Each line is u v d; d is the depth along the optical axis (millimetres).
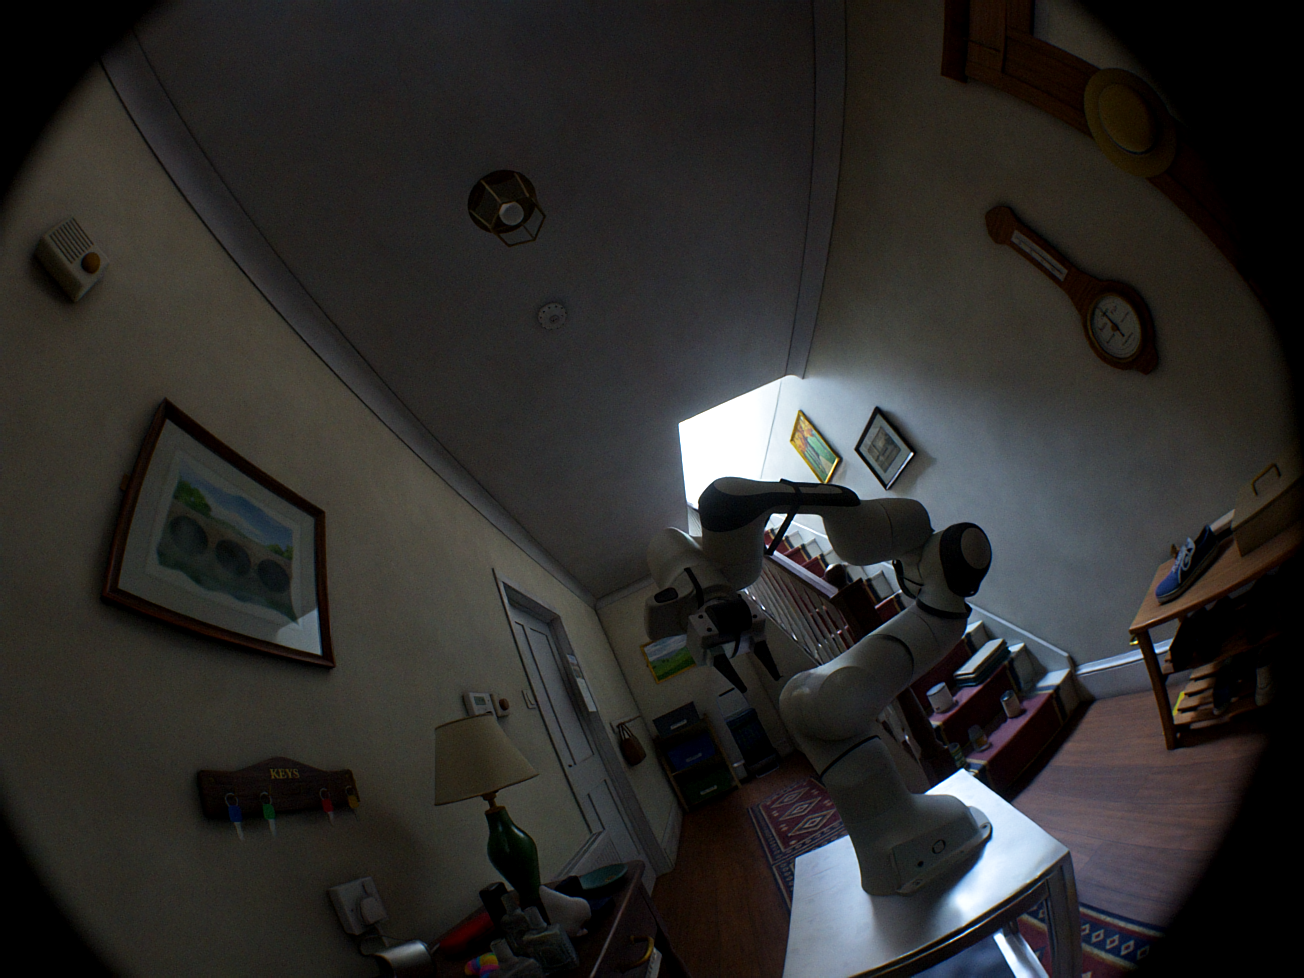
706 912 1304
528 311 1475
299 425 915
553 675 2488
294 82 425
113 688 208
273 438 785
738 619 450
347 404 1238
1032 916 268
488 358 1580
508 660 1675
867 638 528
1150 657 394
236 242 681
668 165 1136
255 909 215
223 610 478
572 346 1713
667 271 1555
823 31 660
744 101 951
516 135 885
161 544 382
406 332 1310
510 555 2500
